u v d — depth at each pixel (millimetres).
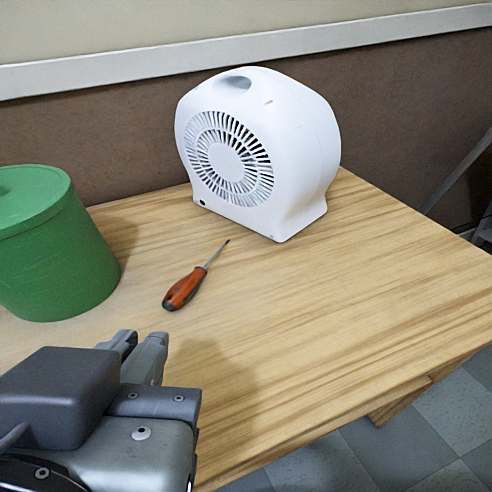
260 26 485
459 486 819
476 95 779
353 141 730
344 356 340
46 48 408
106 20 411
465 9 590
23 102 439
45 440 101
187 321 385
